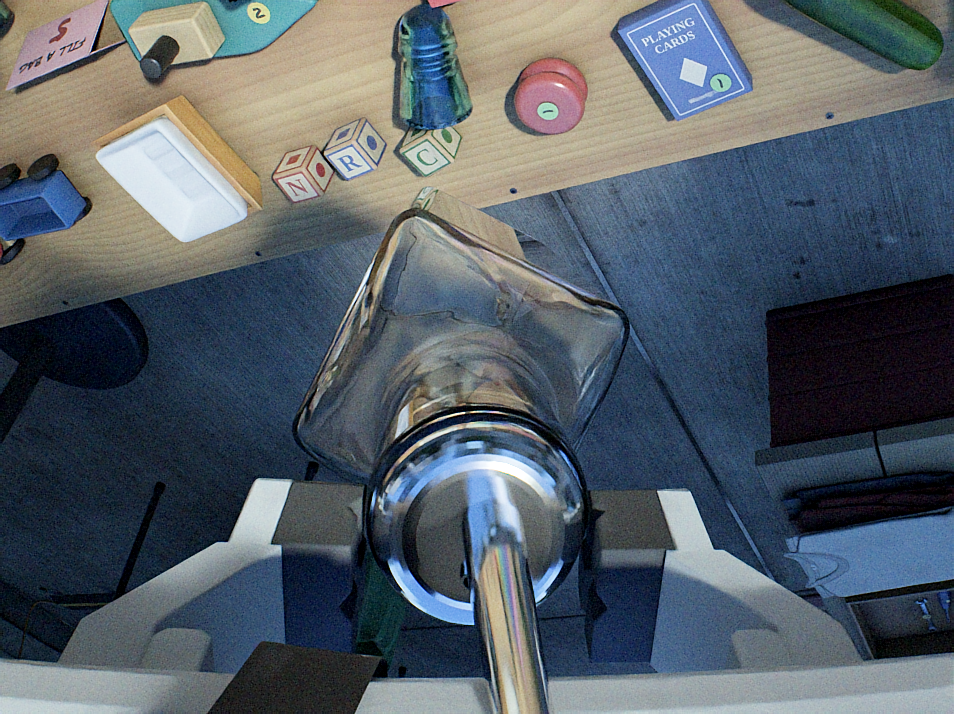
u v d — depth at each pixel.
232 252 0.843
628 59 0.692
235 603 0.093
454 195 0.789
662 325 2.035
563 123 0.689
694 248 1.870
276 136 0.746
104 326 2.007
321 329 2.074
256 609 0.097
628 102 0.719
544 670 0.075
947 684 0.080
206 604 0.088
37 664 0.065
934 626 2.094
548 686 0.073
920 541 1.626
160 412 2.341
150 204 0.738
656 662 0.114
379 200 0.794
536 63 0.683
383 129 0.740
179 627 0.085
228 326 2.078
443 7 0.662
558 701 0.073
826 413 1.752
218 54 0.658
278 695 0.066
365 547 0.120
